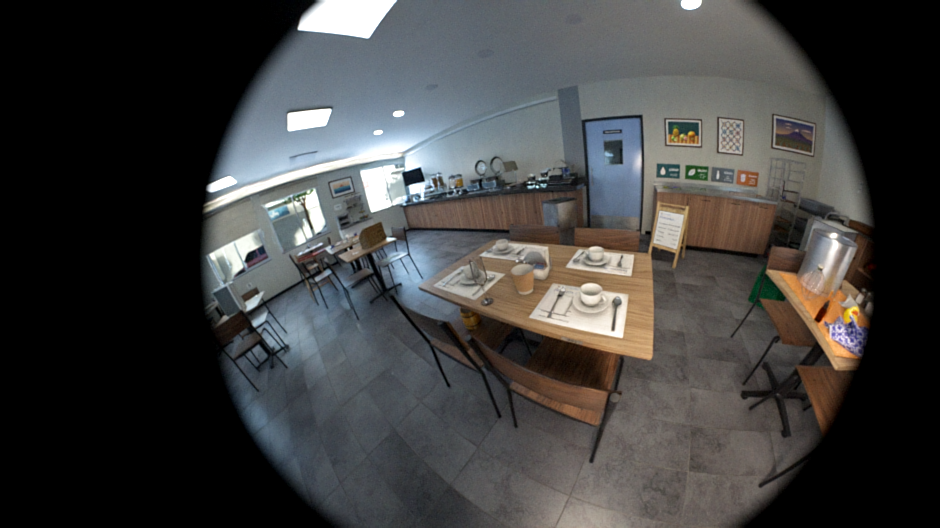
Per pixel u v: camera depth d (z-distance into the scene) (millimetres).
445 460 729
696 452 593
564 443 818
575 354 890
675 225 2154
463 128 4038
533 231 1631
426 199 4985
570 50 1646
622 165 3109
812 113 1019
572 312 739
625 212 3451
